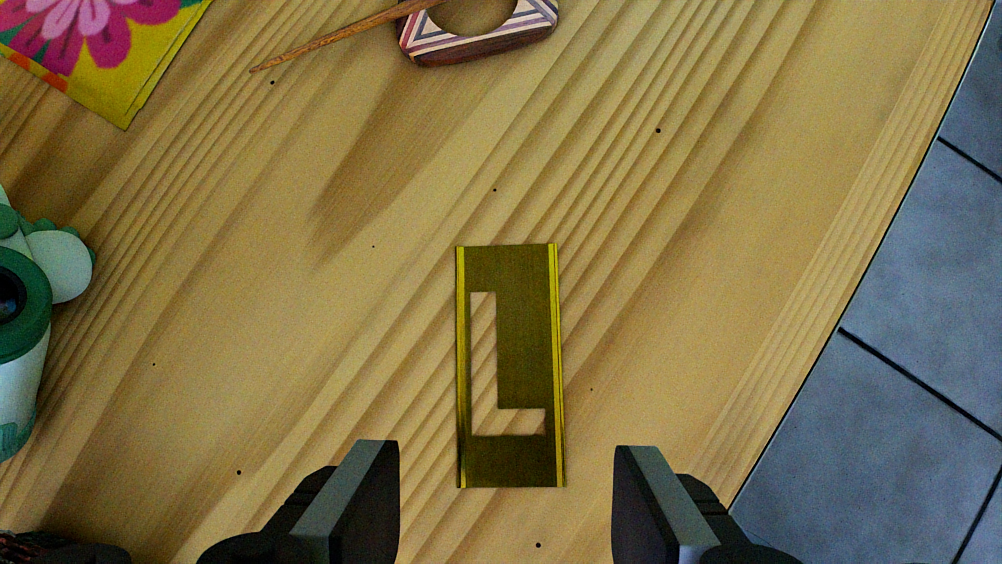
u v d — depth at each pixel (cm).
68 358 22.2
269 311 21.9
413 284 21.7
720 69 22.5
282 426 21.1
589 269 21.4
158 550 20.5
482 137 22.6
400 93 23.2
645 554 8.0
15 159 24.1
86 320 22.4
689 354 20.6
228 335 21.9
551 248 21.6
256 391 21.4
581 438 20.3
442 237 22.0
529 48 23.2
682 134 22.1
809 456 89.3
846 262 20.8
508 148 22.5
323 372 21.4
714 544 6.9
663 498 8.2
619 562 9.8
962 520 85.5
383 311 21.6
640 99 22.5
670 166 21.9
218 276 22.3
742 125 22.0
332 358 21.4
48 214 23.4
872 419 89.6
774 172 21.6
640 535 8.3
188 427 21.3
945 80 21.8
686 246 21.3
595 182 22.0
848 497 87.7
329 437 20.9
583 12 23.3
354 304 21.8
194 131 23.6
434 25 23.0
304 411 21.1
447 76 23.2
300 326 21.7
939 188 95.6
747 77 22.4
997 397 88.5
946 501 86.3
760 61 22.4
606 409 20.4
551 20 22.7
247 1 24.6
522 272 21.5
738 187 21.6
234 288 22.2
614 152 22.2
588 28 23.2
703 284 21.0
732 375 20.3
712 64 22.5
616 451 10.4
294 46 24.0
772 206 21.3
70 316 22.5
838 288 20.6
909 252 94.0
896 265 93.8
